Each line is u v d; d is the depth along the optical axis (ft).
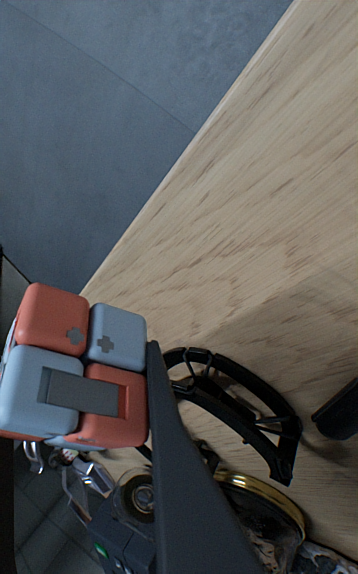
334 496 0.527
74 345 0.231
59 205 4.734
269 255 0.387
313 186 0.305
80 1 2.663
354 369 0.378
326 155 0.281
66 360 0.220
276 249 0.375
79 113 3.494
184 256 0.489
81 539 3.078
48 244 5.549
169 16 2.273
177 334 0.604
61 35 3.019
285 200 0.335
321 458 0.503
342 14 0.212
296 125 0.285
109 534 1.188
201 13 2.114
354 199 0.284
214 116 0.338
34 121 4.052
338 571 0.572
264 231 0.374
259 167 0.335
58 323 0.236
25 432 0.218
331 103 0.254
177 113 2.740
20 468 4.629
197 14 2.136
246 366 0.520
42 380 0.209
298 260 0.362
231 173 0.363
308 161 0.296
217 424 0.672
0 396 0.194
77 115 3.530
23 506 4.344
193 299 0.526
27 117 4.093
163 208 0.465
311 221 0.326
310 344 0.409
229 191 0.378
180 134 2.845
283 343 0.442
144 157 3.272
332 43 0.228
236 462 0.702
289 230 0.350
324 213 0.312
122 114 3.136
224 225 0.410
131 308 0.660
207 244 0.446
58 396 0.204
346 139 0.261
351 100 0.242
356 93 0.236
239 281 0.442
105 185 3.889
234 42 2.092
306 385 0.449
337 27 0.219
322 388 0.431
